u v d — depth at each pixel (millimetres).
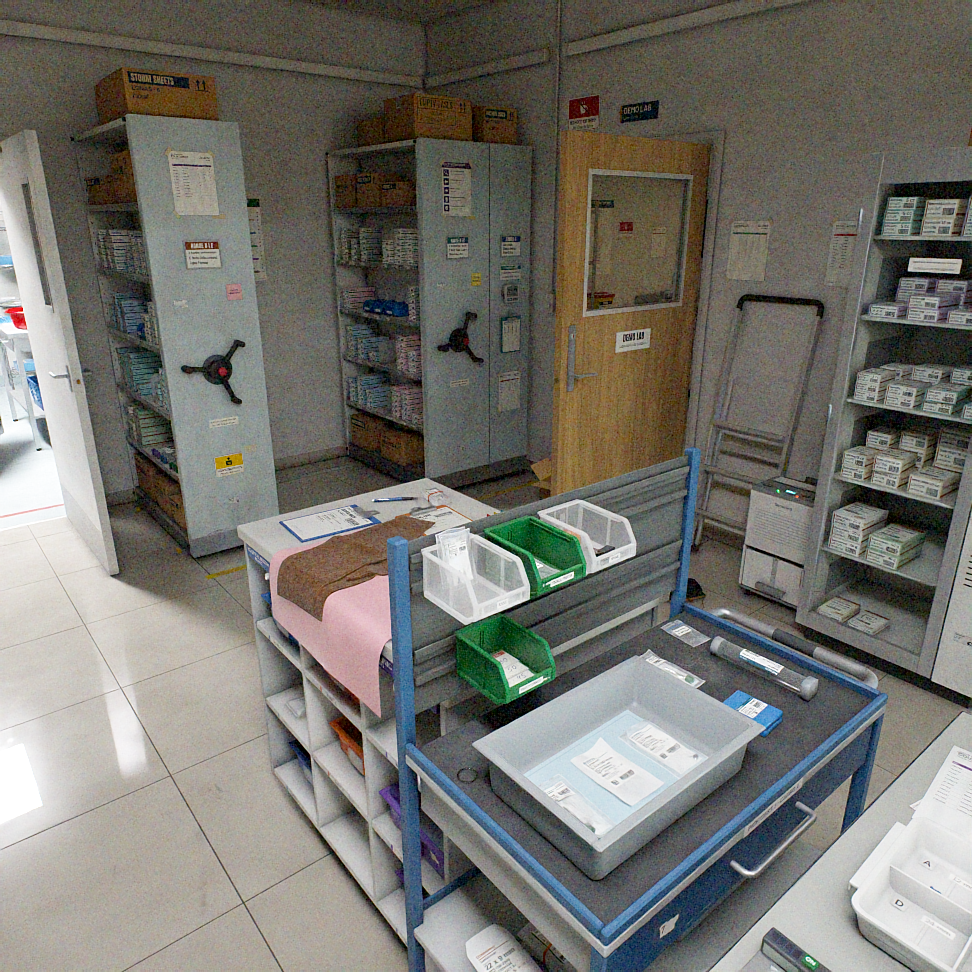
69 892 1970
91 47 3961
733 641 1496
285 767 2235
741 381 3805
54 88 3906
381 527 1949
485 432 4902
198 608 3413
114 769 2412
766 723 1218
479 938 1278
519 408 5042
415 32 5101
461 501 2163
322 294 5173
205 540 3856
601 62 4055
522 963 1234
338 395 5462
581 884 949
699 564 3848
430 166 4120
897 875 893
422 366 4509
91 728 2607
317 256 5076
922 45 2873
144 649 3087
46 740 2547
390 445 5052
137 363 4093
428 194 4158
